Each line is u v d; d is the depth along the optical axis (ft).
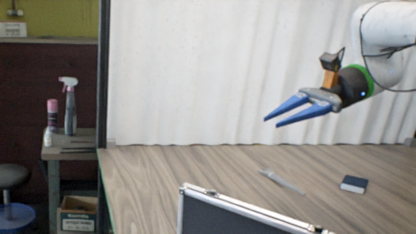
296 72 5.545
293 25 5.234
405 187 4.578
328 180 4.704
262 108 5.721
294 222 2.206
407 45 2.745
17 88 8.860
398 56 3.294
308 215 3.886
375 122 5.978
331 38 5.390
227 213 2.427
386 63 3.302
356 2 5.229
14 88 8.856
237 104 5.624
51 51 8.603
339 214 3.923
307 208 4.023
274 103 5.650
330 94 3.310
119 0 4.946
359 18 3.282
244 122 5.778
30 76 8.779
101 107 5.275
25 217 8.733
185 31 5.175
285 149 5.706
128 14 5.016
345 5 5.218
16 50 8.543
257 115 5.729
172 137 5.742
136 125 5.635
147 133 5.650
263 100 5.675
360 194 4.368
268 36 5.284
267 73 5.516
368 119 5.886
